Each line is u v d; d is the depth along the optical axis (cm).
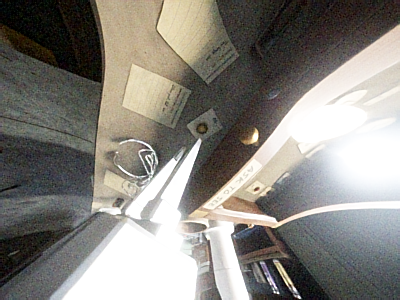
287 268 103.1
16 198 125.0
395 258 72.5
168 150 22.3
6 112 78.6
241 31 12.7
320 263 82.4
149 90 16.0
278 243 95.5
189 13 11.5
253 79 16.1
